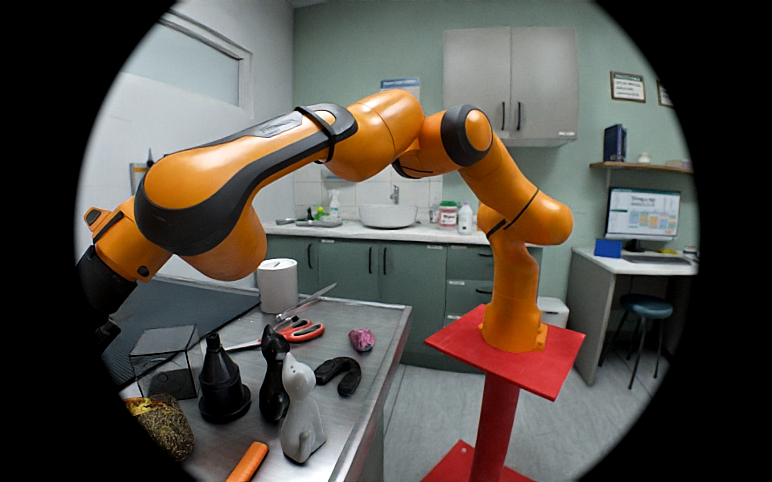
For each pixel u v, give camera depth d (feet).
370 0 6.355
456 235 4.859
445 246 4.961
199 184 0.692
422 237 4.971
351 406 1.109
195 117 4.411
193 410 1.008
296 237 5.684
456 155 1.428
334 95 6.974
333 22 6.667
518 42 4.839
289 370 0.835
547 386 1.750
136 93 3.305
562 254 6.239
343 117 1.055
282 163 0.865
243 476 0.713
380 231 5.289
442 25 6.071
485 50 5.014
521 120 5.073
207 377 0.976
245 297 2.206
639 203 5.153
